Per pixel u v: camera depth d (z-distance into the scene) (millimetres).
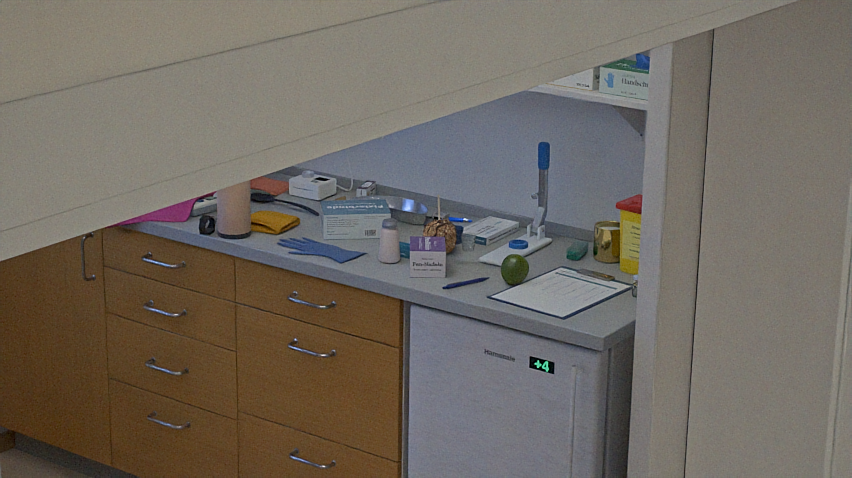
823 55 1610
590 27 1155
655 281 3964
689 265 1763
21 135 760
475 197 4871
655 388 1822
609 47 1190
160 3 821
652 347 4011
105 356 5037
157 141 831
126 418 5047
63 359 5149
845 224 1637
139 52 816
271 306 4602
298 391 4619
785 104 1644
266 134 898
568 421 4126
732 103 1676
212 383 4803
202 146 859
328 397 4560
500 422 4246
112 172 810
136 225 4794
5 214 760
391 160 5015
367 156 5063
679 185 1748
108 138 804
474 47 1044
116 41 802
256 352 4675
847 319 1676
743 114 1672
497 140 4782
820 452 1710
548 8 1106
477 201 4871
